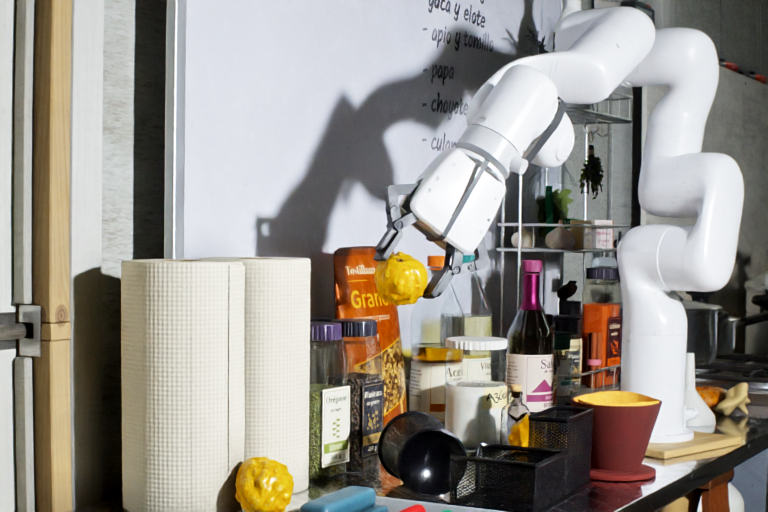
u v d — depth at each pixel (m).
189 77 1.592
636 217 3.070
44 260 1.431
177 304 1.400
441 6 2.113
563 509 1.482
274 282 1.526
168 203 1.579
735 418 2.186
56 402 1.443
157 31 1.635
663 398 1.883
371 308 1.832
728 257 1.831
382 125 1.976
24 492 1.453
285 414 1.545
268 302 1.525
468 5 2.193
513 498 1.447
